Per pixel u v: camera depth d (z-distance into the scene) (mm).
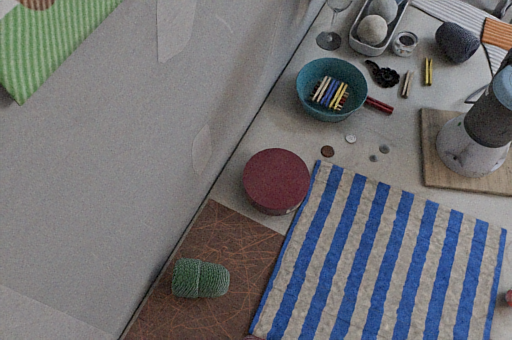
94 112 384
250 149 875
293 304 731
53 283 447
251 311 733
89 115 379
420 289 750
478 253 779
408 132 897
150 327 720
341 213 811
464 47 928
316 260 769
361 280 755
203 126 655
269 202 778
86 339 592
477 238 792
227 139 803
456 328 721
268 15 712
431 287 751
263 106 922
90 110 378
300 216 807
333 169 852
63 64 322
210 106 646
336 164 862
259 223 803
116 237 540
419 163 865
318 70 940
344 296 738
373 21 941
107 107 399
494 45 998
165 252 752
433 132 885
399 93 941
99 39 348
